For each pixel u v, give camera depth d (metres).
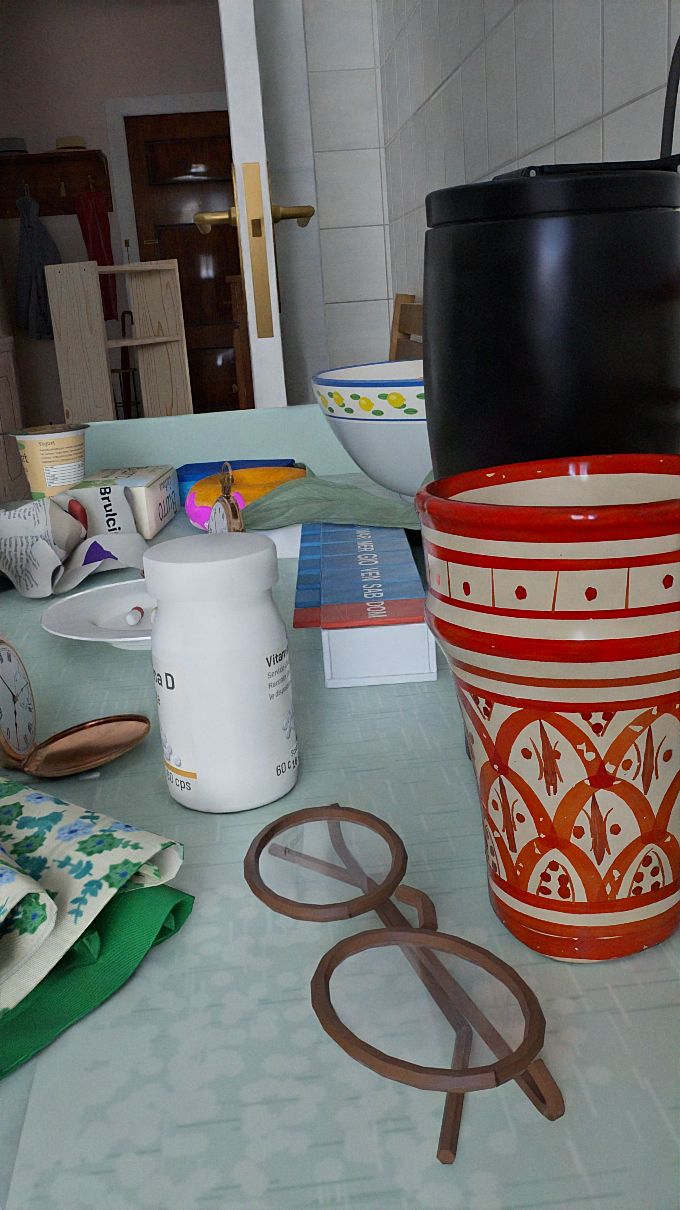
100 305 4.258
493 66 1.292
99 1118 0.232
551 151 1.090
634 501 0.292
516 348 0.316
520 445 0.324
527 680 0.245
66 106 6.973
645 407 0.323
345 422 0.817
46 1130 0.229
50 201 7.093
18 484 5.389
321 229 2.293
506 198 0.309
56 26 6.848
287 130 2.224
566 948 0.271
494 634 0.243
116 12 6.858
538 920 0.273
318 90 2.222
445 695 0.456
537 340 0.314
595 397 0.317
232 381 7.518
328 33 2.196
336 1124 0.225
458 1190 0.207
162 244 7.248
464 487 0.287
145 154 7.089
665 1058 0.237
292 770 0.373
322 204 2.280
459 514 0.241
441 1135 0.216
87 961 0.274
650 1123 0.220
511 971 0.241
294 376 2.356
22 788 0.330
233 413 1.259
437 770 0.386
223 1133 0.225
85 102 6.976
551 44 1.058
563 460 0.298
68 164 7.044
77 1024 0.263
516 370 0.318
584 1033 0.247
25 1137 0.228
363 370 0.949
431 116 1.711
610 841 0.259
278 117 2.218
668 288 0.320
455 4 1.467
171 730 0.362
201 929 0.299
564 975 0.268
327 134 2.245
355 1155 0.217
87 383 4.391
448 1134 0.215
